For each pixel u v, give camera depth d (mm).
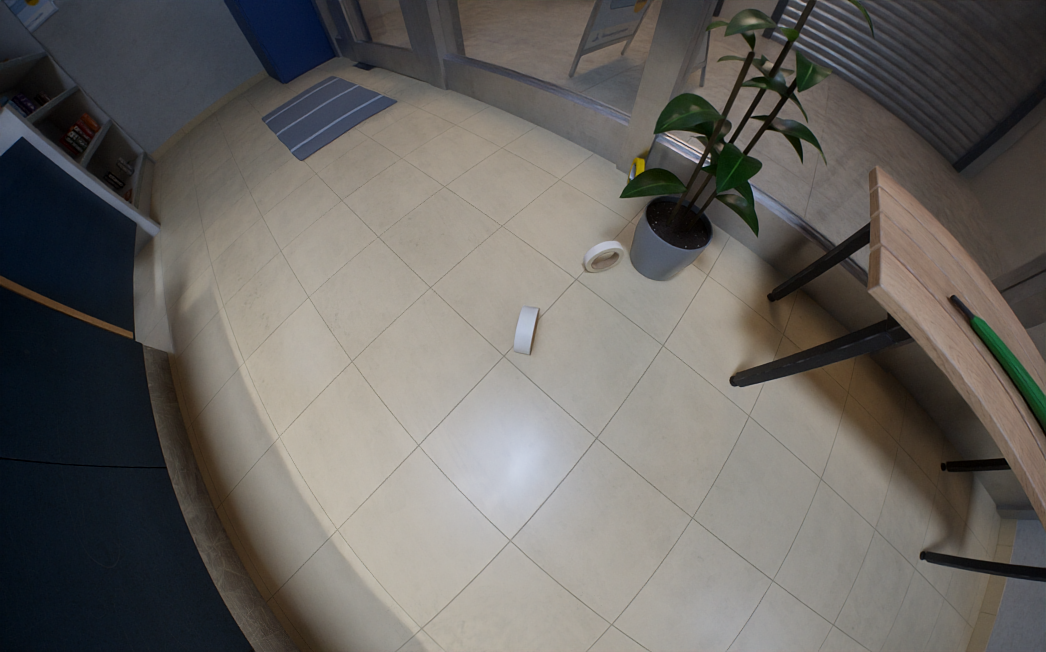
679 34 485
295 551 470
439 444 583
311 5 1242
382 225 840
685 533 495
